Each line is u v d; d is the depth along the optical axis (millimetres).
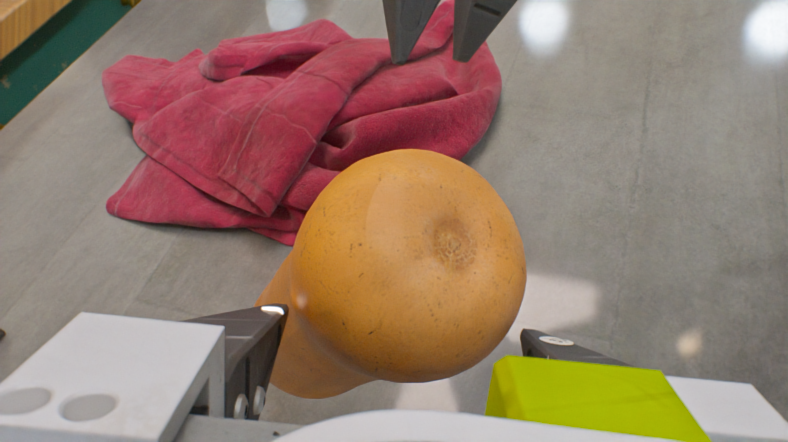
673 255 303
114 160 424
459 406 268
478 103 365
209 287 335
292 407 280
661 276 296
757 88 372
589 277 302
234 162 360
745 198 319
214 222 356
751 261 294
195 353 86
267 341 132
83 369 80
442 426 60
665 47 412
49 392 75
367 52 377
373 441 58
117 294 342
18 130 467
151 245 363
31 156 442
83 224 385
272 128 348
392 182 131
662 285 293
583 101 389
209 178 367
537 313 293
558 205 335
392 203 128
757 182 325
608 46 422
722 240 304
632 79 395
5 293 356
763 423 87
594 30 437
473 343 132
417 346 127
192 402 81
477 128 364
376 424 60
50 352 82
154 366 82
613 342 277
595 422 65
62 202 403
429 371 134
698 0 442
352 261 125
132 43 529
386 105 360
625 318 284
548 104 392
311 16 512
